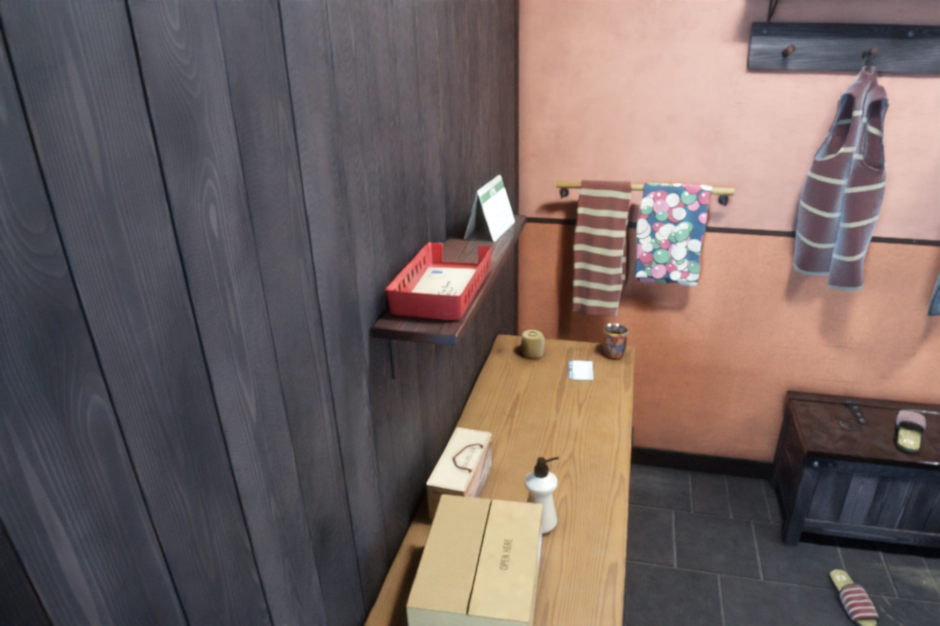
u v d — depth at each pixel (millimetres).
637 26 2035
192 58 587
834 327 2294
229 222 668
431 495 1344
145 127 539
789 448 2378
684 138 2148
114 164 509
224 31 631
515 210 2331
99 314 508
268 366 768
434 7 1259
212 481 676
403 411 1282
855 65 1907
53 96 446
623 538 1311
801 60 1940
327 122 864
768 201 2167
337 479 994
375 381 1118
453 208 1517
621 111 2161
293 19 754
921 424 2111
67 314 476
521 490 1454
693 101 2091
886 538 2185
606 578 1218
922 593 2063
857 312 2250
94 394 508
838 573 2145
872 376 2336
